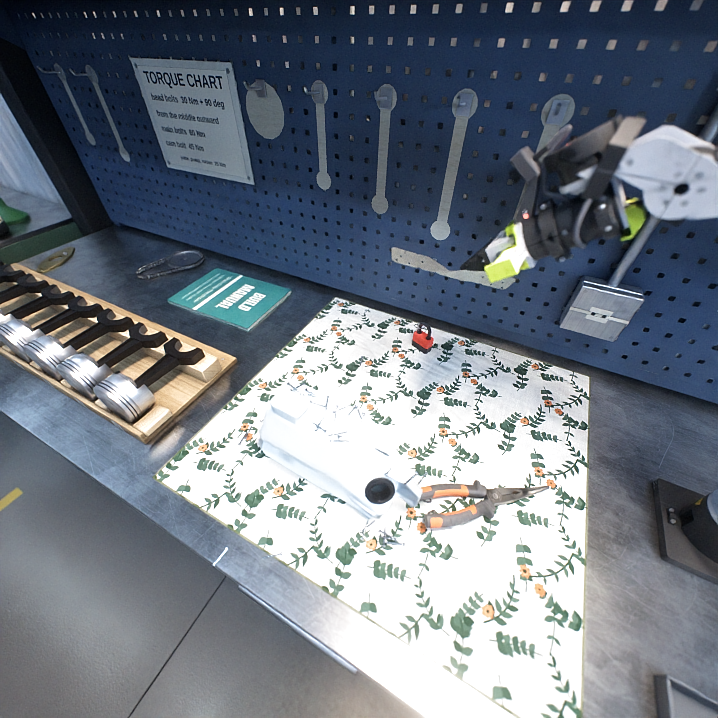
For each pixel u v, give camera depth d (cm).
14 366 79.1
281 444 53.4
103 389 60.0
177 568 127.6
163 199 112.5
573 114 53.2
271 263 107.1
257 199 93.7
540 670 41.8
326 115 71.0
